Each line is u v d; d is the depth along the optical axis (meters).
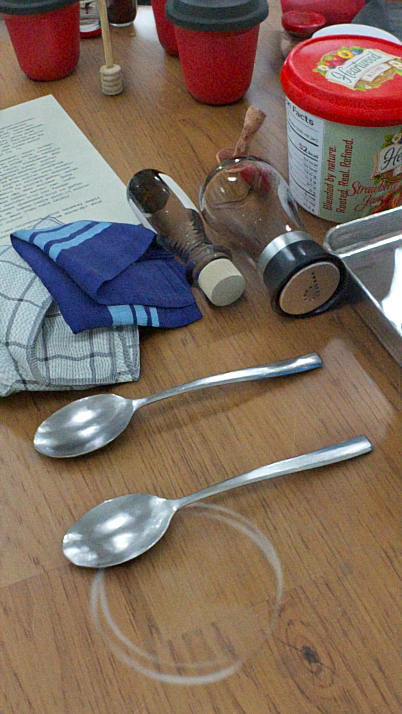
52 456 0.423
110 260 0.480
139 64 0.743
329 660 0.351
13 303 0.439
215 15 0.596
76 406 0.445
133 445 0.438
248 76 0.663
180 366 0.476
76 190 0.599
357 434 0.439
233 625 0.365
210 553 0.392
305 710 0.335
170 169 0.615
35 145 0.646
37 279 0.460
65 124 0.667
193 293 0.518
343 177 0.525
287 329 0.495
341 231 0.524
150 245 0.538
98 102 0.693
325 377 0.468
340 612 0.368
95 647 0.358
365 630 0.361
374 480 0.418
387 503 0.408
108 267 0.475
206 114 0.672
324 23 0.698
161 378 0.470
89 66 0.745
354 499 0.411
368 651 0.353
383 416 0.447
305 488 0.416
